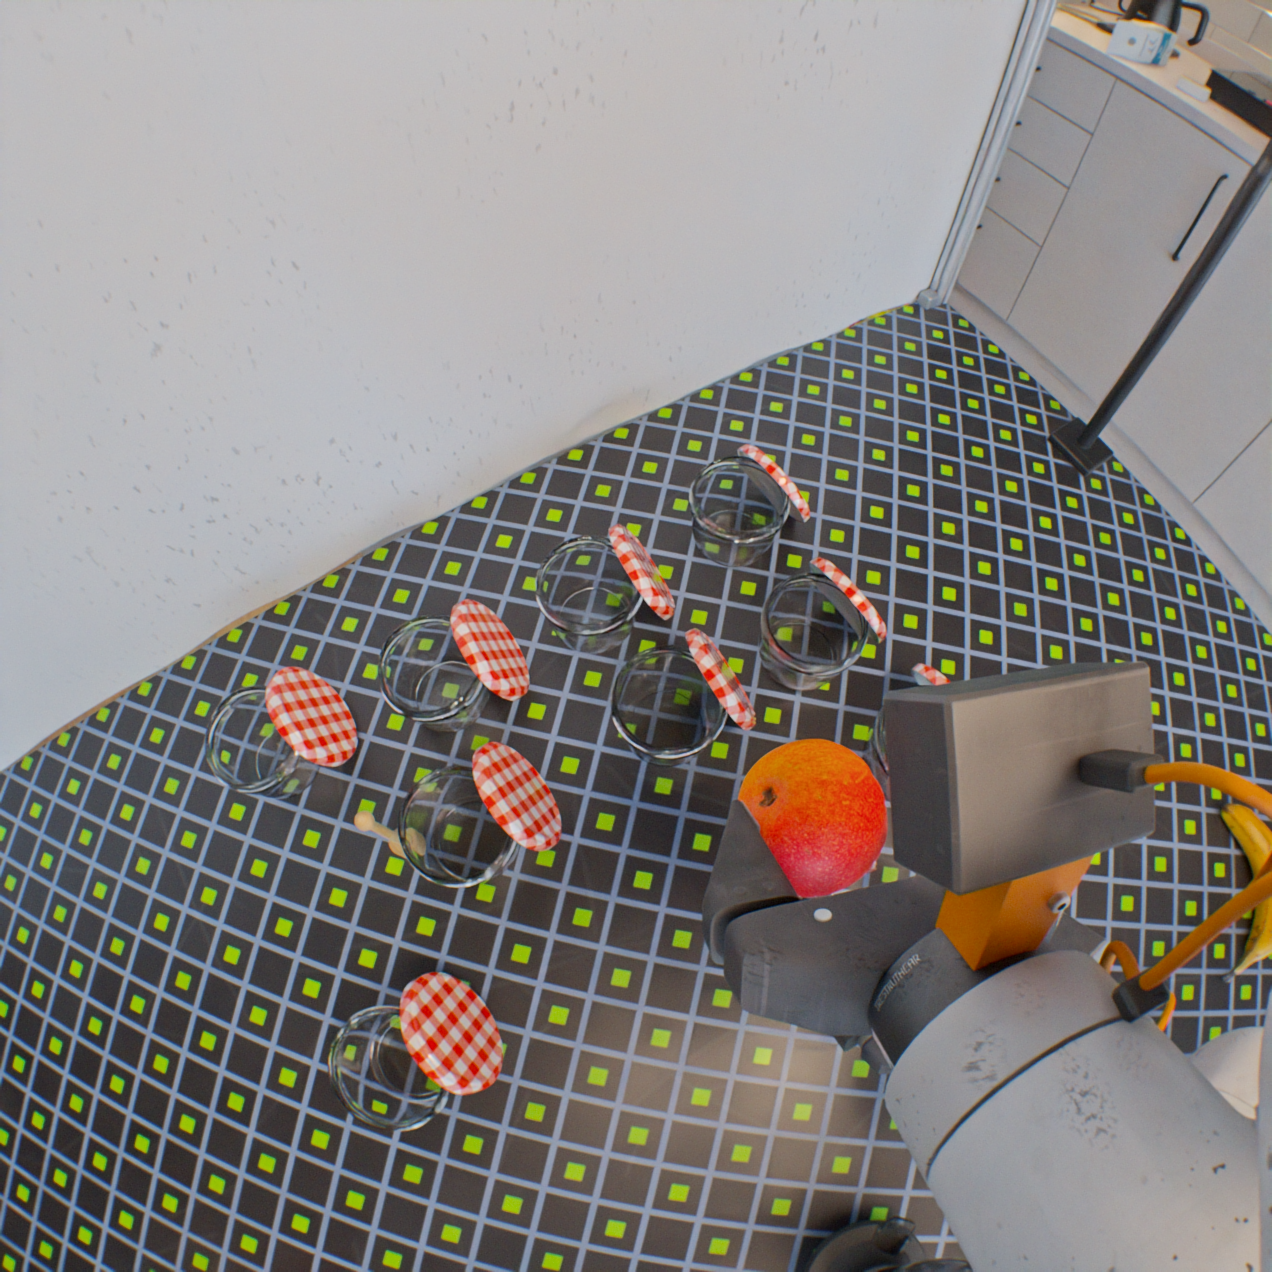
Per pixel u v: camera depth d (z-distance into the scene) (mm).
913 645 571
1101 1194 94
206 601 535
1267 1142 59
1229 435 1250
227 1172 366
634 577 512
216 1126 382
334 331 417
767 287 630
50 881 456
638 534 618
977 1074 136
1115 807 147
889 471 657
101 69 212
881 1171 383
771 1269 352
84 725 523
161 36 218
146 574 470
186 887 466
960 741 142
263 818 496
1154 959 442
